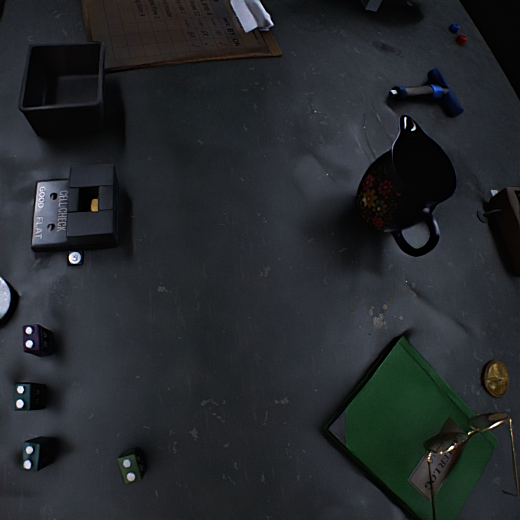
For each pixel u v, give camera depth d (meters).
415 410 0.407
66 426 0.331
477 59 0.764
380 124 0.581
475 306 0.502
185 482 0.341
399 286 0.480
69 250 0.392
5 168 0.404
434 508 0.352
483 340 0.486
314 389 0.406
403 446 0.388
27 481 0.303
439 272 0.505
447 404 0.419
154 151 0.461
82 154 0.435
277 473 0.365
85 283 0.385
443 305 0.488
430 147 0.425
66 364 0.352
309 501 0.361
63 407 0.336
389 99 0.612
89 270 0.391
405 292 0.479
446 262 0.515
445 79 0.689
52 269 0.380
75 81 0.466
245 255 0.442
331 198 0.501
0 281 0.347
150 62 0.508
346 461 0.385
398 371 0.418
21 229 0.385
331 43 0.631
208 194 0.458
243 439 0.370
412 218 0.423
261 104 0.532
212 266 0.427
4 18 0.482
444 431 0.405
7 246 0.375
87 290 0.383
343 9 0.690
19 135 0.423
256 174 0.485
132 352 0.373
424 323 0.470
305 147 0.522
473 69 0.740
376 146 0.559
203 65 0.534
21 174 0.407
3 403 0.321
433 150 0.426
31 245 0.368
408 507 0.379
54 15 0.506
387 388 0.408
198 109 0.501
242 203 0.465
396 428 0.394
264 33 0.591
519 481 0.424
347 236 0.486
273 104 0.538
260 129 0.514
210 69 0.535
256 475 0.359
